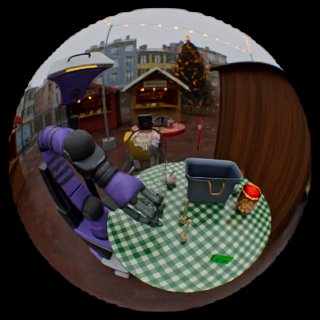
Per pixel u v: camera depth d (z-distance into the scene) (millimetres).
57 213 1395
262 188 1306
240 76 1313
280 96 672
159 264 249
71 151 194
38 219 1058
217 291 433
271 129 1054
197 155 3201
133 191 227
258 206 382
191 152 3369
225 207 420
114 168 241
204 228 351
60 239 971
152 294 565
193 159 485
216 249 271
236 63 1166
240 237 284
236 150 1909
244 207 345
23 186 1635
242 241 267
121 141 4351
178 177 616
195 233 338
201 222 375
